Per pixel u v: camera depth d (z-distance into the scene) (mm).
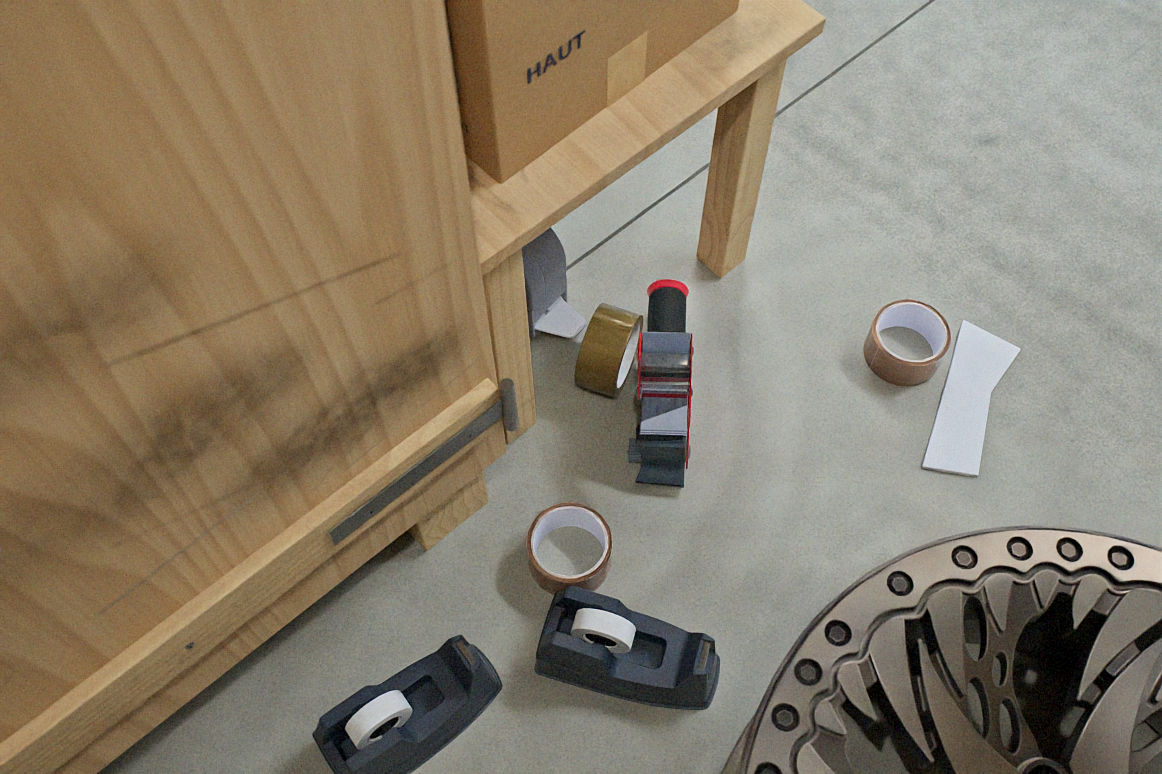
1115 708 923
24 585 745
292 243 697
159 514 798
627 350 1348
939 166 1505
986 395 1332
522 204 979
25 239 554
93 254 591
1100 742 922
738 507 1273
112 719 924
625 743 1150
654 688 1134
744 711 1164
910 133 1533
